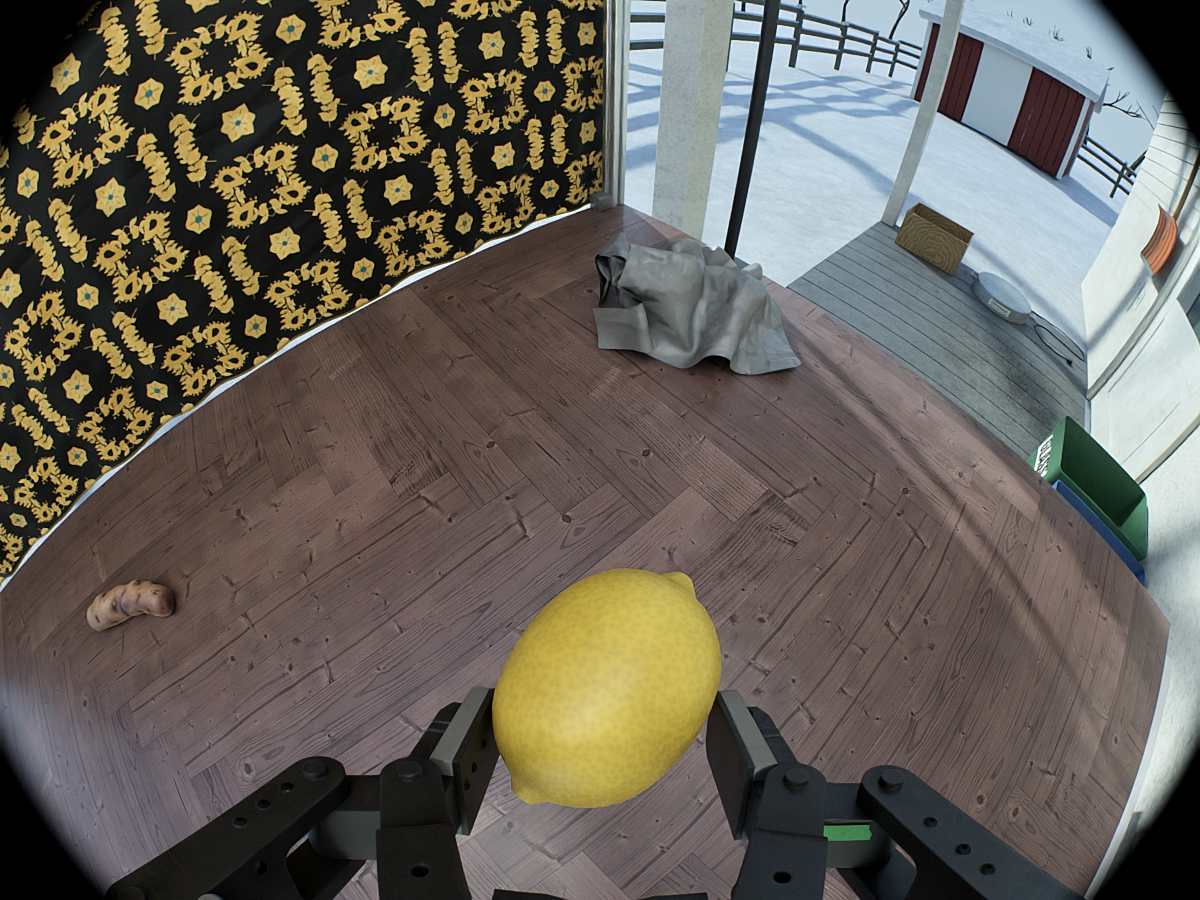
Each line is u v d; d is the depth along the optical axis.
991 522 0.391
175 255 0.364
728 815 0.083
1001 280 1.969
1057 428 0.952
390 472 0.431
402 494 0.417
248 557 0.370
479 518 0.403
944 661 0.313
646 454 0.445
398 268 0.612
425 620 0.346
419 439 0.455
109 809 0.185
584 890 0.228
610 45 0.541
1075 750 0.231
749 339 0.523
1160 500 0.691
